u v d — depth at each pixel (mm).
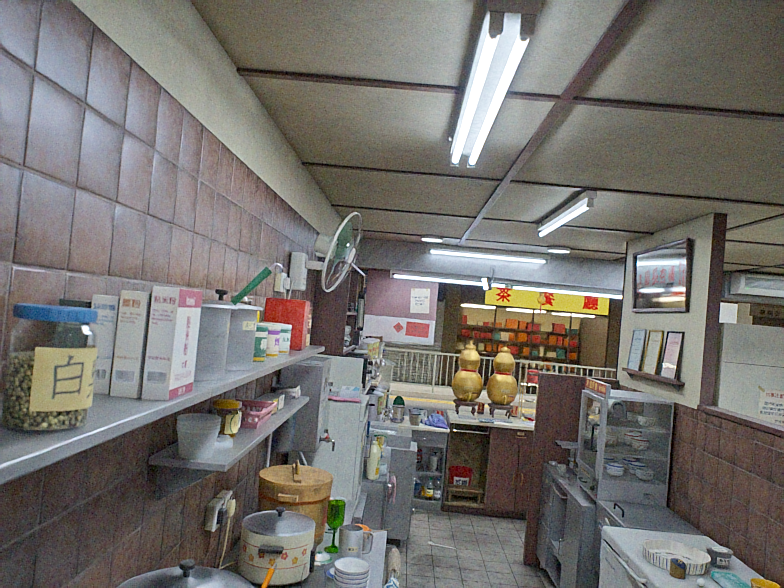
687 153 2463
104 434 794
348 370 3983
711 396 3493
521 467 5864
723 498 3144
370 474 3944
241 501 2592
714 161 2537
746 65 1645
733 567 2755
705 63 1656
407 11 1523
